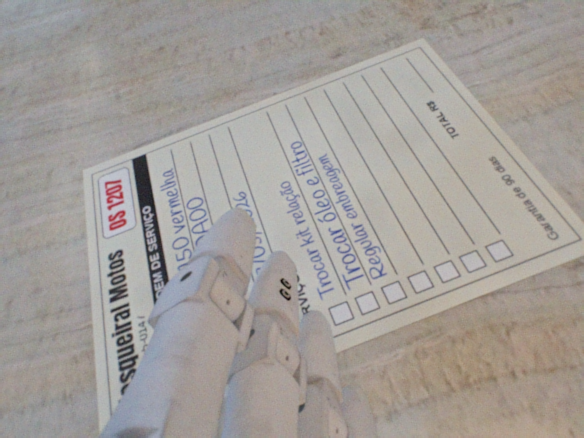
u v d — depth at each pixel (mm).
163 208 214
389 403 151
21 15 346
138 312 187
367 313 167
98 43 304
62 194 234
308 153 214
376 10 263
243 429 67
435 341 158
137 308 188
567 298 157
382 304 168
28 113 277
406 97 221
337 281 176
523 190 181
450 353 155
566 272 162
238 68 260
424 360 156
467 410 145
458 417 144
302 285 178
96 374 176
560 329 152
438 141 203
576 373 145
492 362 151
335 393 102
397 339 161
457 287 166
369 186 197
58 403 174
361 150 209
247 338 76
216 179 217
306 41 261
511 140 195
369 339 162
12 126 273
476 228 177
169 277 193
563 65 213
